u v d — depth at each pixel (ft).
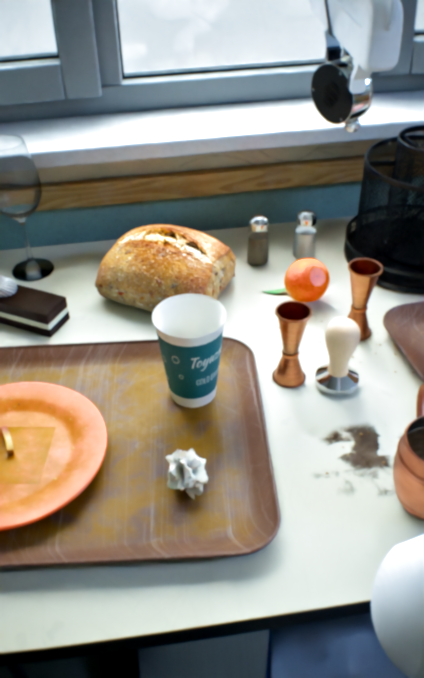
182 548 2.251
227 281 3.385
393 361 3.017
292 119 3.738
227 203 4.052
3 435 2.646
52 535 2.335
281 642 2.612
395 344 3.111
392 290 3.454
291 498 2.440
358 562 2.226
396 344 3.022
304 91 3.972
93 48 3.586
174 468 2.409
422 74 4.004
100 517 2.388
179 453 2.480
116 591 2.171
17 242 4.016
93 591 2.173
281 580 2.184
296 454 2.603
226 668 4.356
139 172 3.880
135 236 3.371
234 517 2.370
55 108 3.827
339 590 2.149
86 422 2.687
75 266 3.731
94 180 3.840
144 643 2.074
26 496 2.440
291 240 3.882
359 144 3.968
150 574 2.216
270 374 2.973
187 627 2.067
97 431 2.638
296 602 2.121
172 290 3.174
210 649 4.463
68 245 3.914
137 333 3.236
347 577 2.184
